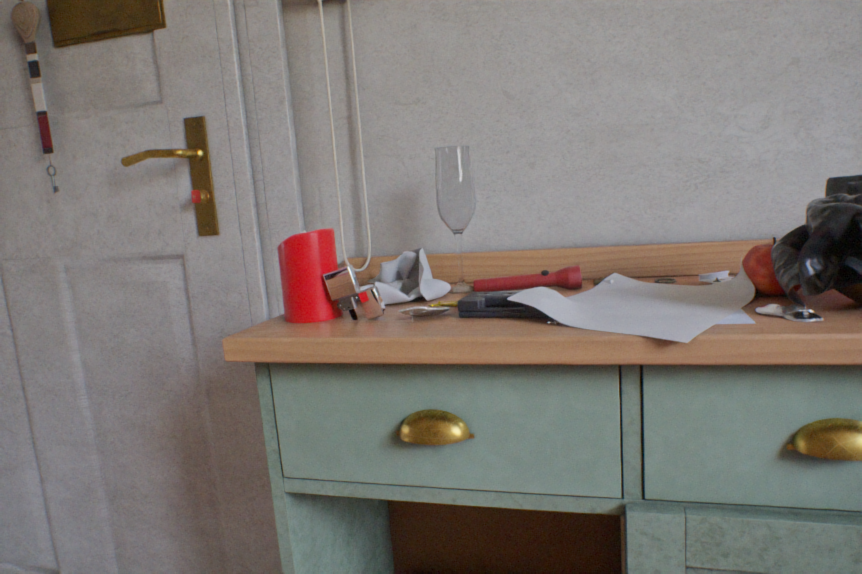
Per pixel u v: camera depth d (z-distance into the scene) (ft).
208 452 3.850
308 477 2.447
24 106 3.738
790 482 1.960
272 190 3.441
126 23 3.432
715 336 1.832
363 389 2.312
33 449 4.258
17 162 3.825
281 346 2.231
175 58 3.405
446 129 3.189
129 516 4.101
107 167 3.651
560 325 2.113
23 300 4.008
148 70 3.492
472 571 3.564
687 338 1.823
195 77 3.391
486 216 3.211
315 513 2.752
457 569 3.588
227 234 3.507
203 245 3.562
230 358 2.300
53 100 3.697
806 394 1.902
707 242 2.892
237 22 3.325
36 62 3.555
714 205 2.909
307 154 3.419
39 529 4.361
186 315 3.714
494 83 3.084
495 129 3.122
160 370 3.818
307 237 2.430
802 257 1.922
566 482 2.162
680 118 2.884
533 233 3.161
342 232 3.288
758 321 1.956
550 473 2.172
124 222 3.685
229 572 3.958
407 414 2.282
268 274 3.539
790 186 2.809
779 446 1.950
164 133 3.506
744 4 2.733
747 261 2.365
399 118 3.245
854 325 1.817
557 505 2.195
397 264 2.956
